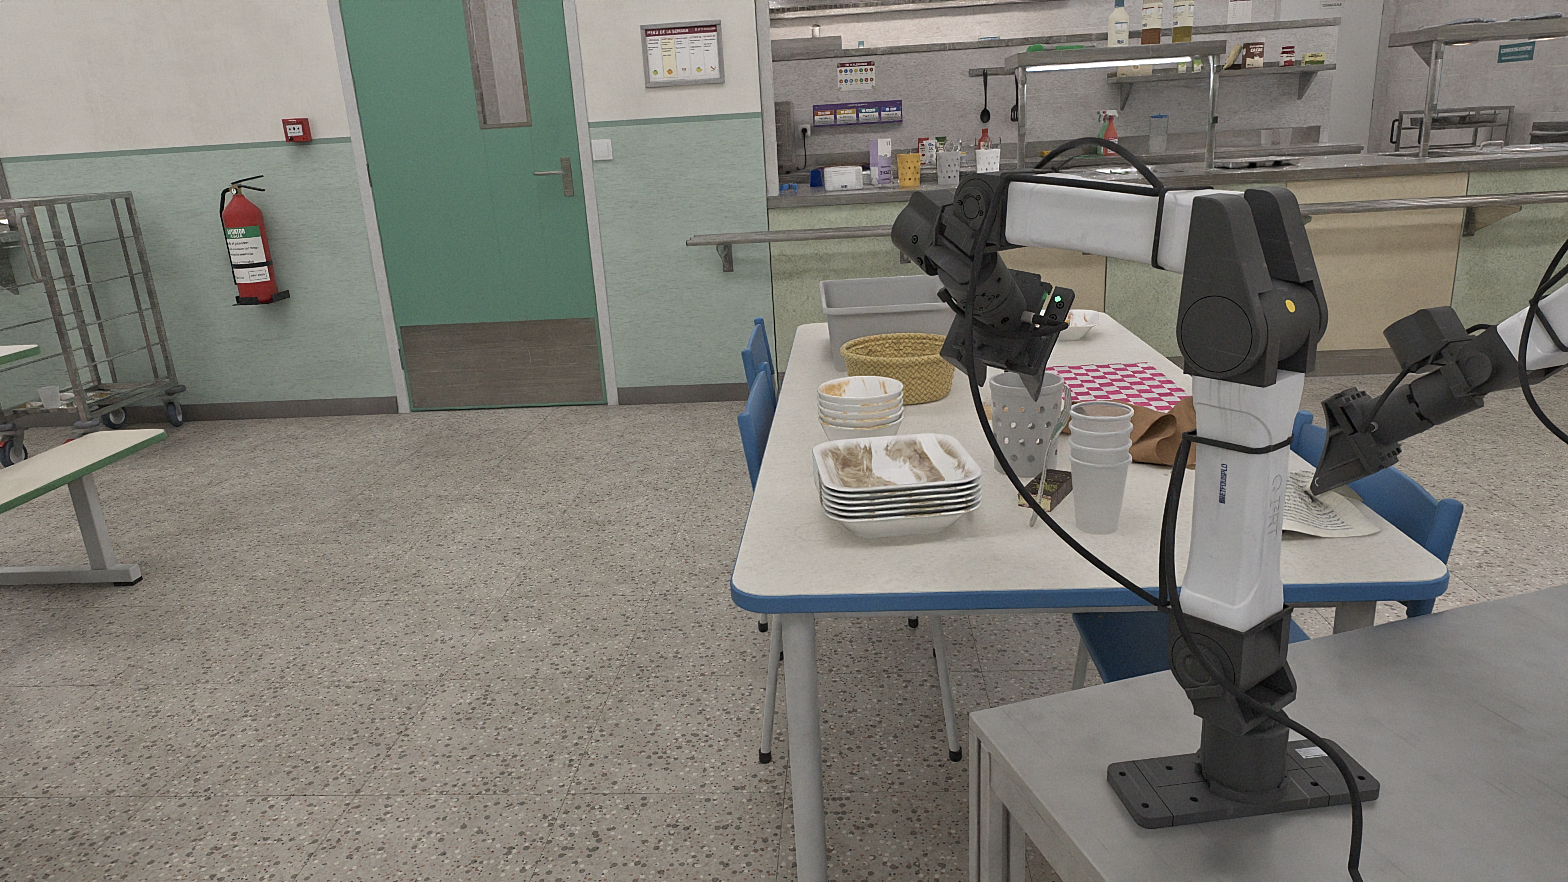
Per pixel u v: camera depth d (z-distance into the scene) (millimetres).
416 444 4001
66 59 4129
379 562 2870
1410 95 8883
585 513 3154
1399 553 1118
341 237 4277
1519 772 798
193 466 3884
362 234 4267
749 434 1665
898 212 4093
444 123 4107
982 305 919
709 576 2653
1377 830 744
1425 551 1119
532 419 4265
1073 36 6218
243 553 2994
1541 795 770
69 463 2645
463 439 4032
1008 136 6426
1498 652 969
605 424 4125
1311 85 6221
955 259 904
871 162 4339
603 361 4359
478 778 1862
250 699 2181
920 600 1096
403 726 2044
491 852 1665
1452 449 3266
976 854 951
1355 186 3949
